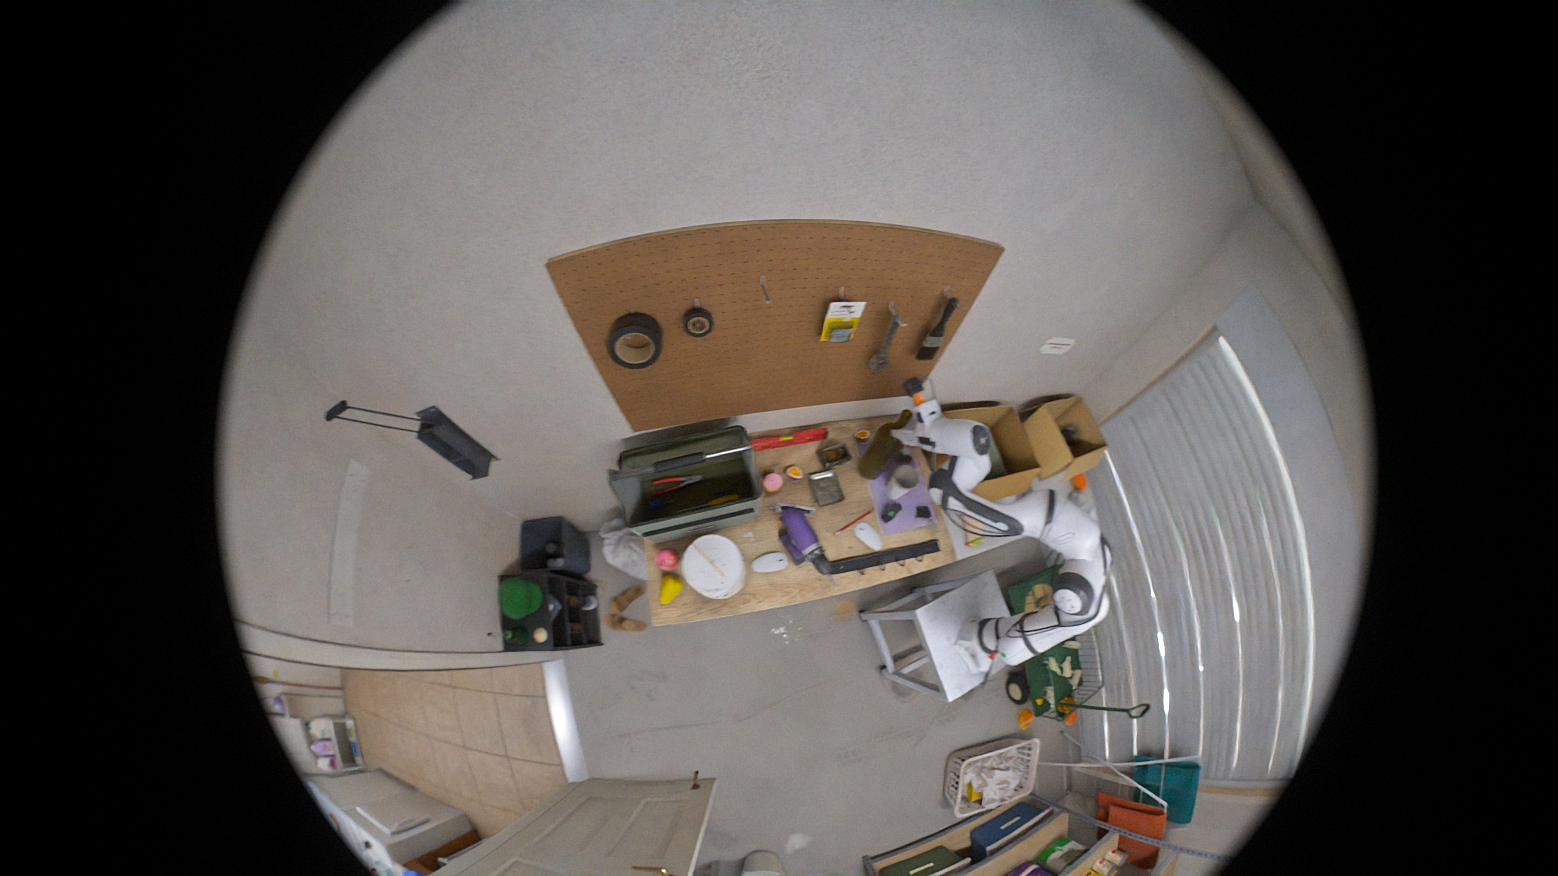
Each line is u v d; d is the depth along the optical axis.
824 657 1.732
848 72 0.282
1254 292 0.354
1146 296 0.781
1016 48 0.185
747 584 1.040
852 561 1.097
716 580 0.879
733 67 0.257
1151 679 1.061
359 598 0.399
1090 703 1.497
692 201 0.465
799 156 0.423
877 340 0.888
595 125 0.281
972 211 0.547
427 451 0.773
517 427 0.864
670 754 1.410
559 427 0.936
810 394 1.071
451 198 0.254
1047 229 0.576
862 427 1.310
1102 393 1.367
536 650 1.094
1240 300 0.440
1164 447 1.111
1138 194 0.402
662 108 0.294
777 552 1.076
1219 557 0.767
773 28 0.203
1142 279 0.700
